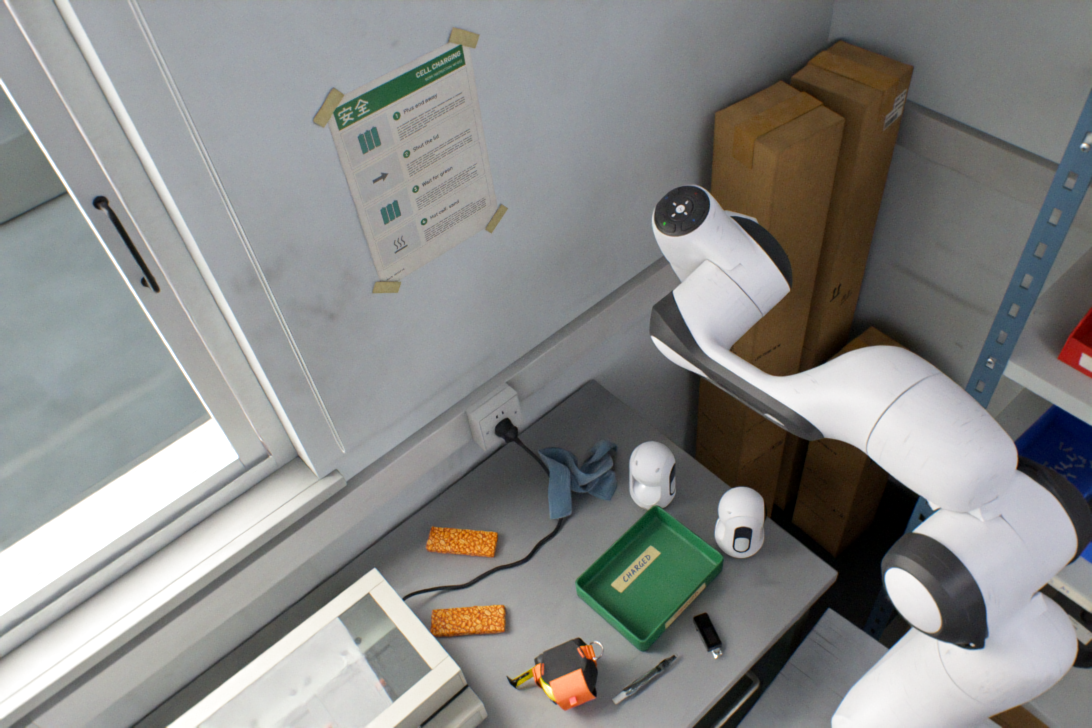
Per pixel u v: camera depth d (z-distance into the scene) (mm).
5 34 828
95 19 804
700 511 1522
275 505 1338
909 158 1676
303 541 1378
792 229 1536
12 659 1211
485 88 1161
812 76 1503
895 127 1574
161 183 946
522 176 1301
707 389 1974
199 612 1304
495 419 1490
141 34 837
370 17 991
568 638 1394
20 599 1200
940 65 1519
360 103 1042
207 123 929
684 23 1360
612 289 1630
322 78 992
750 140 1411
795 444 2158
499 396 1490
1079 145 915
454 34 1077
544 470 1604
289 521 1334
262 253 1065
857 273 1828
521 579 1467
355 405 1326
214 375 1211
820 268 1735
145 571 1283
